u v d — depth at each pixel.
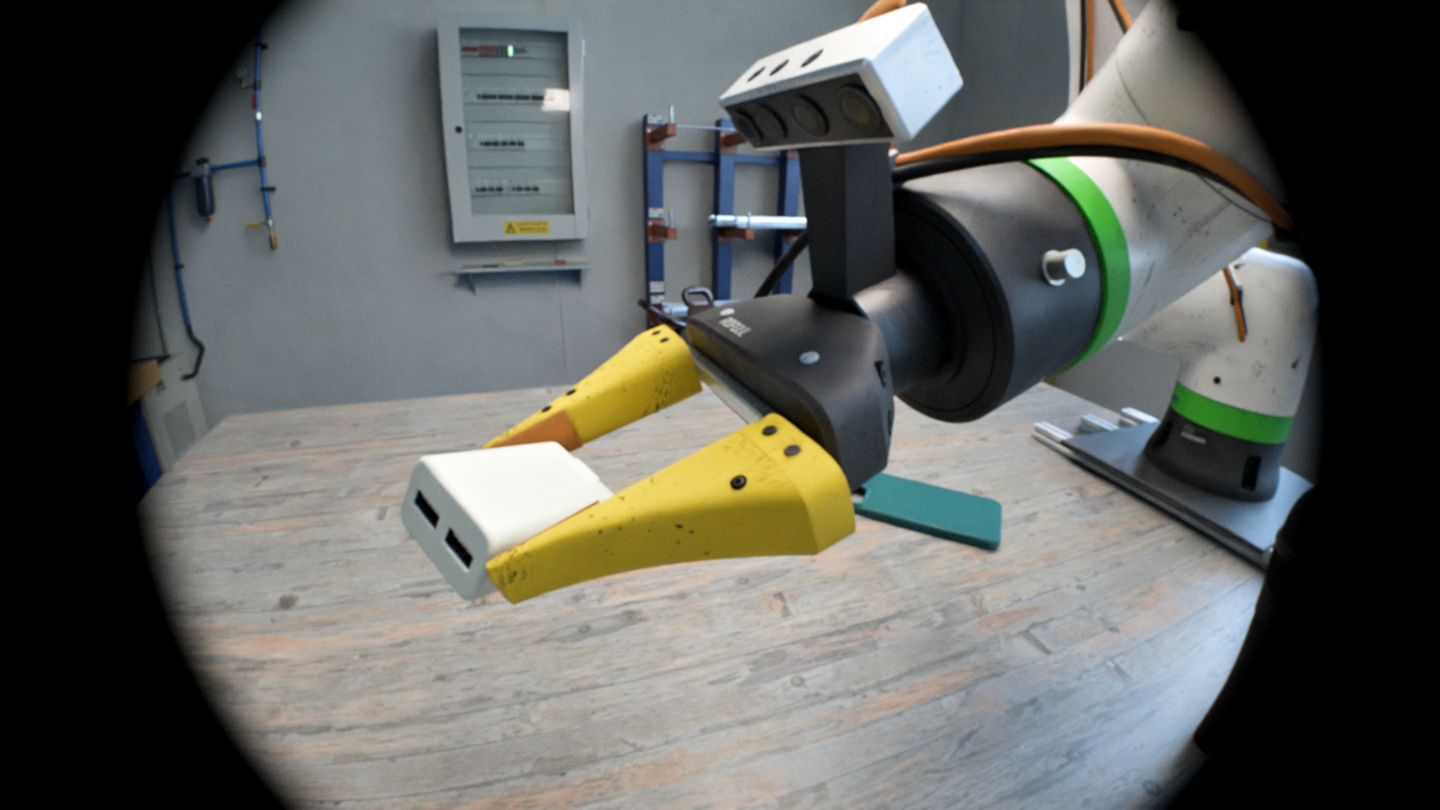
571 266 2.484
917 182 0.189
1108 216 0.175
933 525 0.469
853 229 0.170
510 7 2.158
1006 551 0.450
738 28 2.510
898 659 0.339
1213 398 0.482
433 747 0.266
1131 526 0.483
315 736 0.259
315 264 2.261
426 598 0.376
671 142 2.614
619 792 0.252
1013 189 0.176
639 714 0.297
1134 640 0.345
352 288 2.356
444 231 2.413
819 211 0.180
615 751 0.274
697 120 2.615
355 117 2.108
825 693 0.314
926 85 0.125
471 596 0.144
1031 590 0.401
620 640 0.350
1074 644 0.346
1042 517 0.500
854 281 0.180
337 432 0.633
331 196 2.188
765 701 0.308
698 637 0.355
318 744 0.255
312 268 2.262
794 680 0.323
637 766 0.266
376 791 0.236
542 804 0.243
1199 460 0.498
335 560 0.406
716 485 0.131
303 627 0.335
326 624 0.341
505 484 0.161
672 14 2.390
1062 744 0.273
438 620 0.356
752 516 0.127
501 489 0.158
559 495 0.171
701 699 0.309
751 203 2.865
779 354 0.167
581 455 0.600
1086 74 0.449
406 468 0.557
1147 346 0.544
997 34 2.657
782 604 0.387
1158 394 2.126
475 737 0.275
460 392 2.706
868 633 0.361
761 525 0.128
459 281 2.516
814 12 2.594
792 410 0.155
